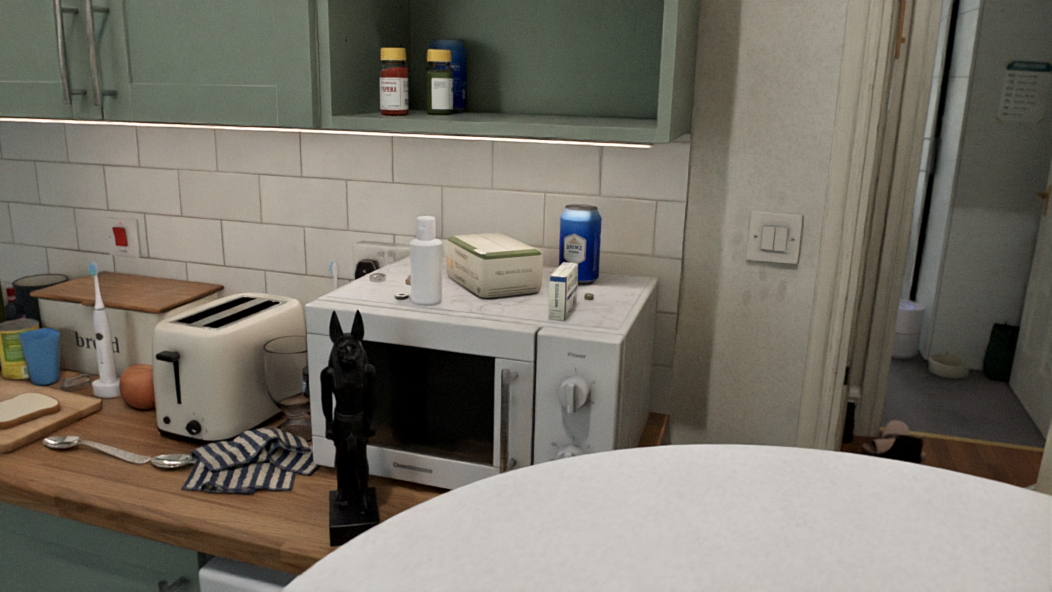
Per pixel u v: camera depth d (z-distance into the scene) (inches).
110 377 57.04
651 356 52.59
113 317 59.00
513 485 29.61
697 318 54.87
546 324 41.76
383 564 24.62
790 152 50.40
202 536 41.10
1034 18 150.43
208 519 41.95
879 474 30.93
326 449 46.52
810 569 24.77
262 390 52.01
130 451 49.17
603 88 52.20
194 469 46.18
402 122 45.14
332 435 40.37
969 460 127.72
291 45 45.19
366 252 59.51
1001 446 132.87
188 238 65.90
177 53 47.98
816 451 32.80
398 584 23.66
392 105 47.58
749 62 49.82
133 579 45.19
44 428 50.61
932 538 26.55
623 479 30.22
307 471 47.14
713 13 49.75
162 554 43.49
